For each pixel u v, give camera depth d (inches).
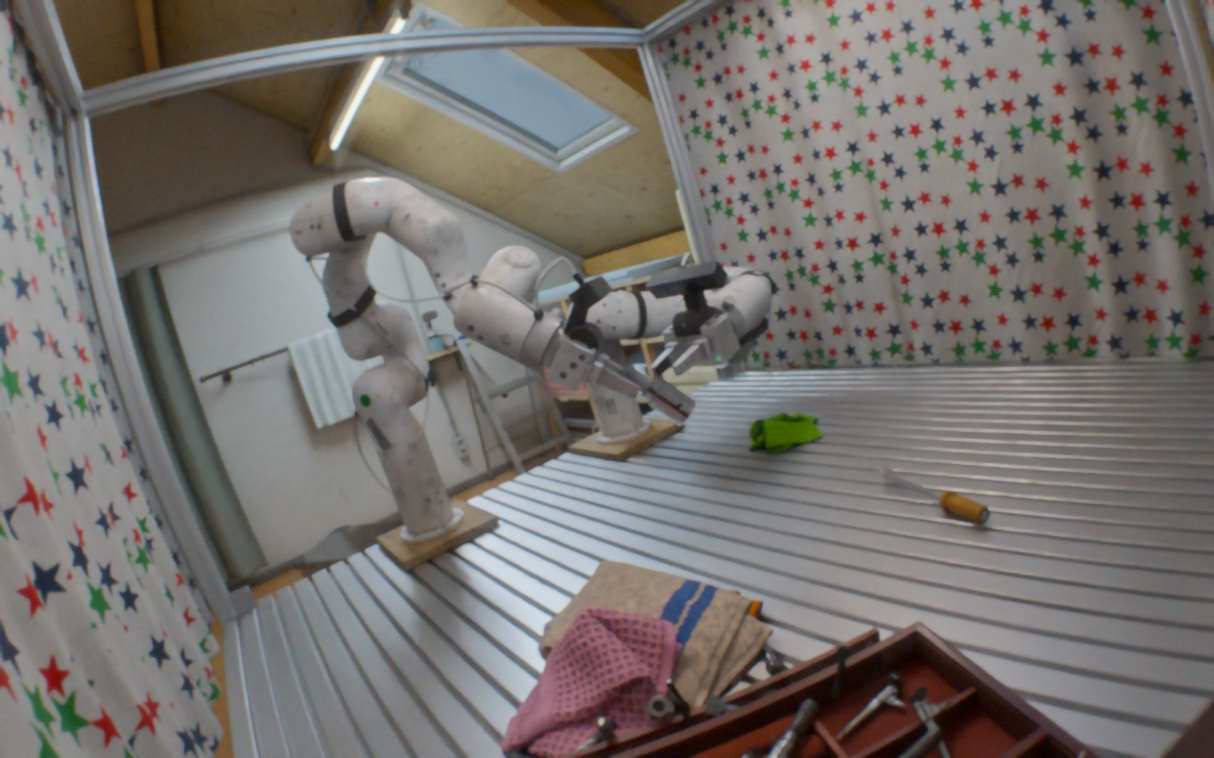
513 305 29.60
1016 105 35.61
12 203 16.11
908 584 22.08
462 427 163.79
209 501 117.42
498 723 20.72
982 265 42.61
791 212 55.15
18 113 18.02
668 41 58.03
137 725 13.84
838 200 50.45
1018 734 8.59
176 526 33.00
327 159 139.04
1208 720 1.99
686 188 61.43
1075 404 31.75
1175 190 28.41
